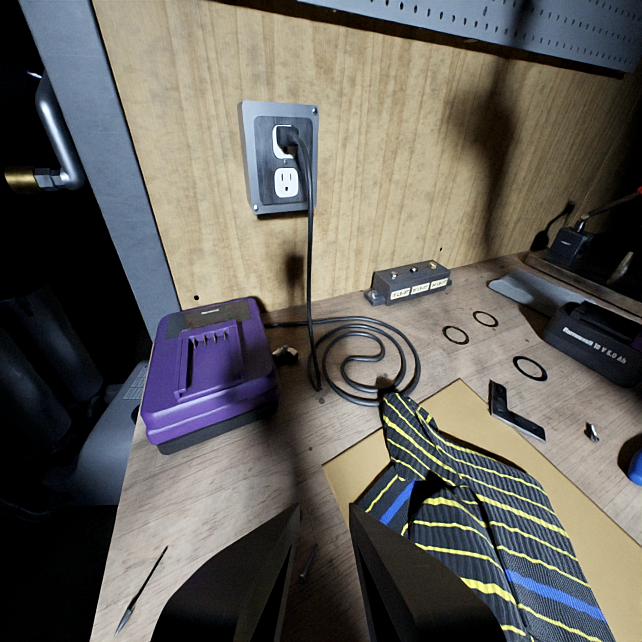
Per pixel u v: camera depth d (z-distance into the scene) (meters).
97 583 0.877
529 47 0.421
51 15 0.230
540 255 0.656
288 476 0.260
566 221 0.780
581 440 0.300
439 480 0.251
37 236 1.512
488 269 0.648
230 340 0.290
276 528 0.094
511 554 0.203
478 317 0.485
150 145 0.299
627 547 0.224
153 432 0.243
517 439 0.298
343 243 0.477
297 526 0.118
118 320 1.977
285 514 0.107
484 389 0.353
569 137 0.602
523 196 0.635
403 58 0.369
